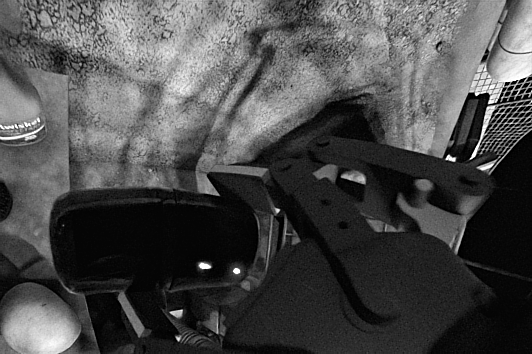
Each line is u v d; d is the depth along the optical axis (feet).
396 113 1.417
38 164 0.583
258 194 0.220
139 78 1.145
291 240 3.836
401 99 1.157
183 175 3.168
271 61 1.119
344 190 0.180
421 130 1.471
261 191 0.209
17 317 0.621
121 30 0.621
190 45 0.882
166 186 3.096
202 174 3.378
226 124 2.237
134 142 2.081
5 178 0.512
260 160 3.323
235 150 2.918
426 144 1.680
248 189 0.224
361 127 2.006
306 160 0.168
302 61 1.074
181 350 0.172
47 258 0.847
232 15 0.634
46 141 0.544
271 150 3.008
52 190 0.699
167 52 0.910
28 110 0.321
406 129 1.598
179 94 1.487
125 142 2.017
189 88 1.419
